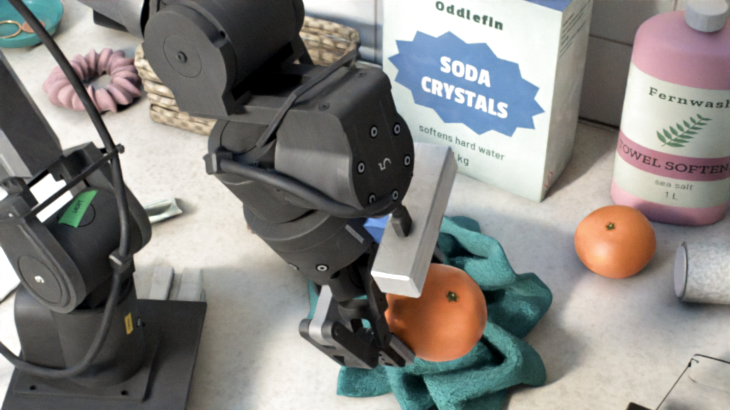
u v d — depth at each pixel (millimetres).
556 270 1146
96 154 910
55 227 888
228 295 1119
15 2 871
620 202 1201
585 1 1121
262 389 1040
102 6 712
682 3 1182
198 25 661
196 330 1025
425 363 1010
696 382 1048
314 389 1041
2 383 1042
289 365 1060
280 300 1115
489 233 1181
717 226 1190
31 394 969
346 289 801
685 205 1171
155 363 998
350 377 1030
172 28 672
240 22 672
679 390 1042
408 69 1199
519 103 1155
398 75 1210
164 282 1073
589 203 1213
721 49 1066
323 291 804
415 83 1205
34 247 871
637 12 1208
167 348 1010
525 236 1178
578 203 1213
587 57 1262
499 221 1193
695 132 1116
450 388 998
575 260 1155
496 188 1228
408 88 1213
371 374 1042
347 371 1027
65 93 1296
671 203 1172
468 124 1201
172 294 1073
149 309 1042
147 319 1033
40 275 889
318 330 790
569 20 1099
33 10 1443
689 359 1067
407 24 1168
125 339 954
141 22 697
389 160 697
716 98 1091
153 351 1001
